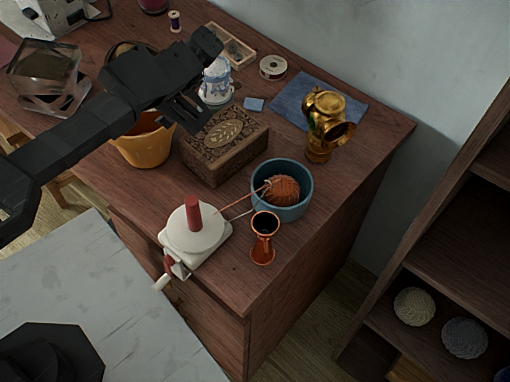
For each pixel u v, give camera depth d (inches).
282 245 33.34
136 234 40.86
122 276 34.55
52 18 43.16
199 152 34.61
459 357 41.76
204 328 47.45
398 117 39.92
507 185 23.37
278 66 42.09
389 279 35.37
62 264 35.04
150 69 22.48
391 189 48.29
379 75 39.83
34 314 33.09
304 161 37.37
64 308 33.29
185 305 46.55
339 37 40.09
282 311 45.53
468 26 32.48
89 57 43.33
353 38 39.20
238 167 36.23
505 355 42.56
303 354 58.35
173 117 27.92
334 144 34.28
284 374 57.10
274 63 42.53
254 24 46.14
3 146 75.03
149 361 31.41
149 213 34.64
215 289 31.66
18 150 19.80
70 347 31.56
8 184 18.50
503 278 32.73
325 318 60.75
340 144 34.40
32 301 33.57
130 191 35.66
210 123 36.08
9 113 39.59
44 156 19.70
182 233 32.00
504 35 31.41
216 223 32.44
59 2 42.85
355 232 53.12
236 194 35.62
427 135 40.59
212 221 32.53
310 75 42.45
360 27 38.07
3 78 41.66
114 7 47.08
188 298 43.47
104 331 32.44
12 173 18.82
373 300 39.17
